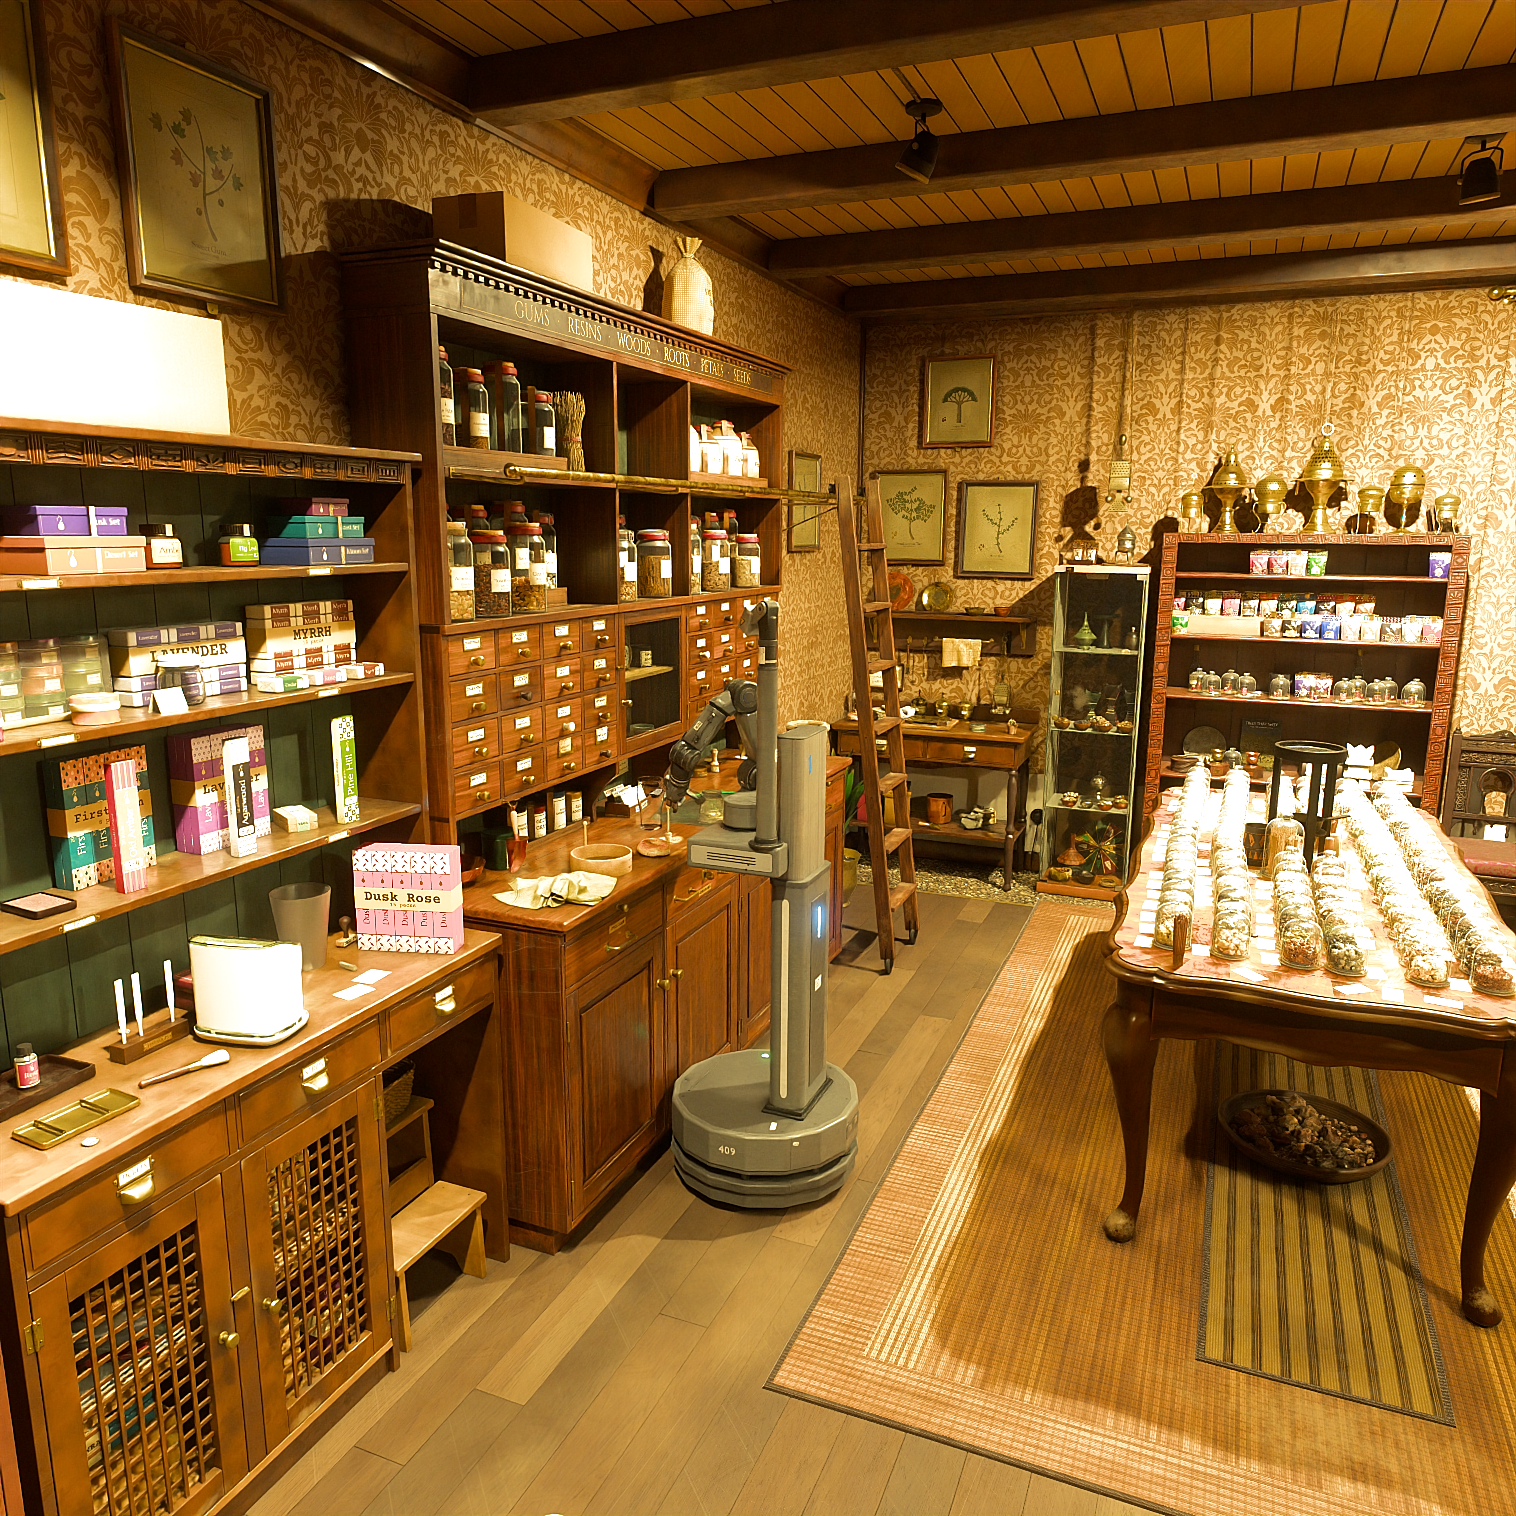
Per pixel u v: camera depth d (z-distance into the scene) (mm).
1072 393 5671
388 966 2497
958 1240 2951
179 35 2185
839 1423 2353
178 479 2238
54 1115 1848
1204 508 5524
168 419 1975
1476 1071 2528
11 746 1778
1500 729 5186
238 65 2305
